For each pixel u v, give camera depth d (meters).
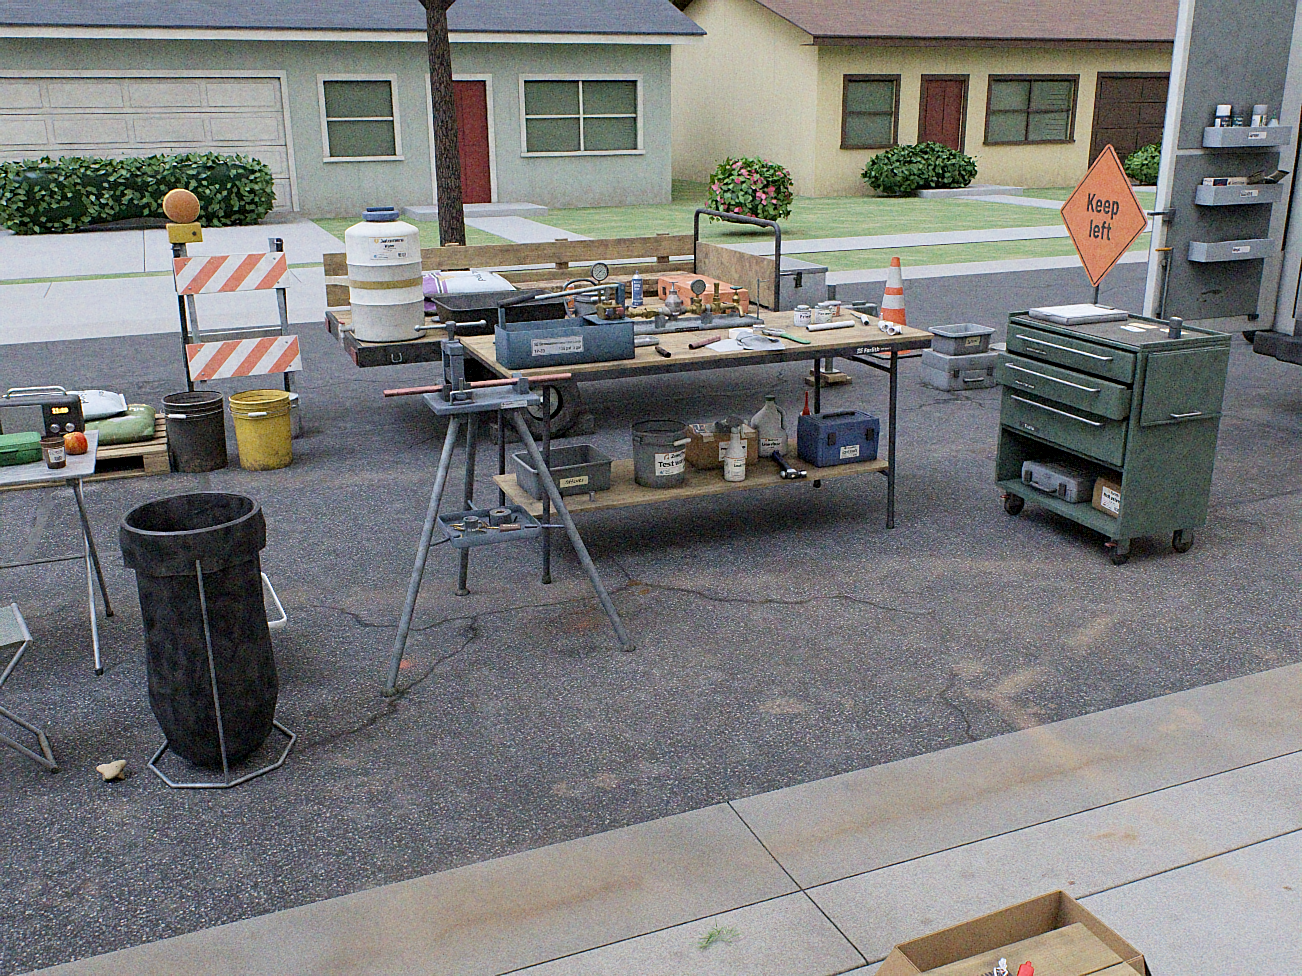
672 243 7.780
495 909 2.777
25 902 2.811
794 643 4.118
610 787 3.262
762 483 4.966
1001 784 3.266
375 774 3.335
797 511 5.440
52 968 2.595
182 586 3.118
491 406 3.781
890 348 4.882
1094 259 8.950
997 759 3.387
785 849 2.992
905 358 8.637
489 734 3.541
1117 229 8.666
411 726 3.590
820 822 3.100
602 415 7.136
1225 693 3.749
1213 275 6.644
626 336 4.479
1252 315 6.817
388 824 3.103
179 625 3.146
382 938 2.684
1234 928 2.665
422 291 6.246
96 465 6.228
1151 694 3.745
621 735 3.529
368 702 3.737
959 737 3.502
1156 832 3.024
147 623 3.186
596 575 4.012
